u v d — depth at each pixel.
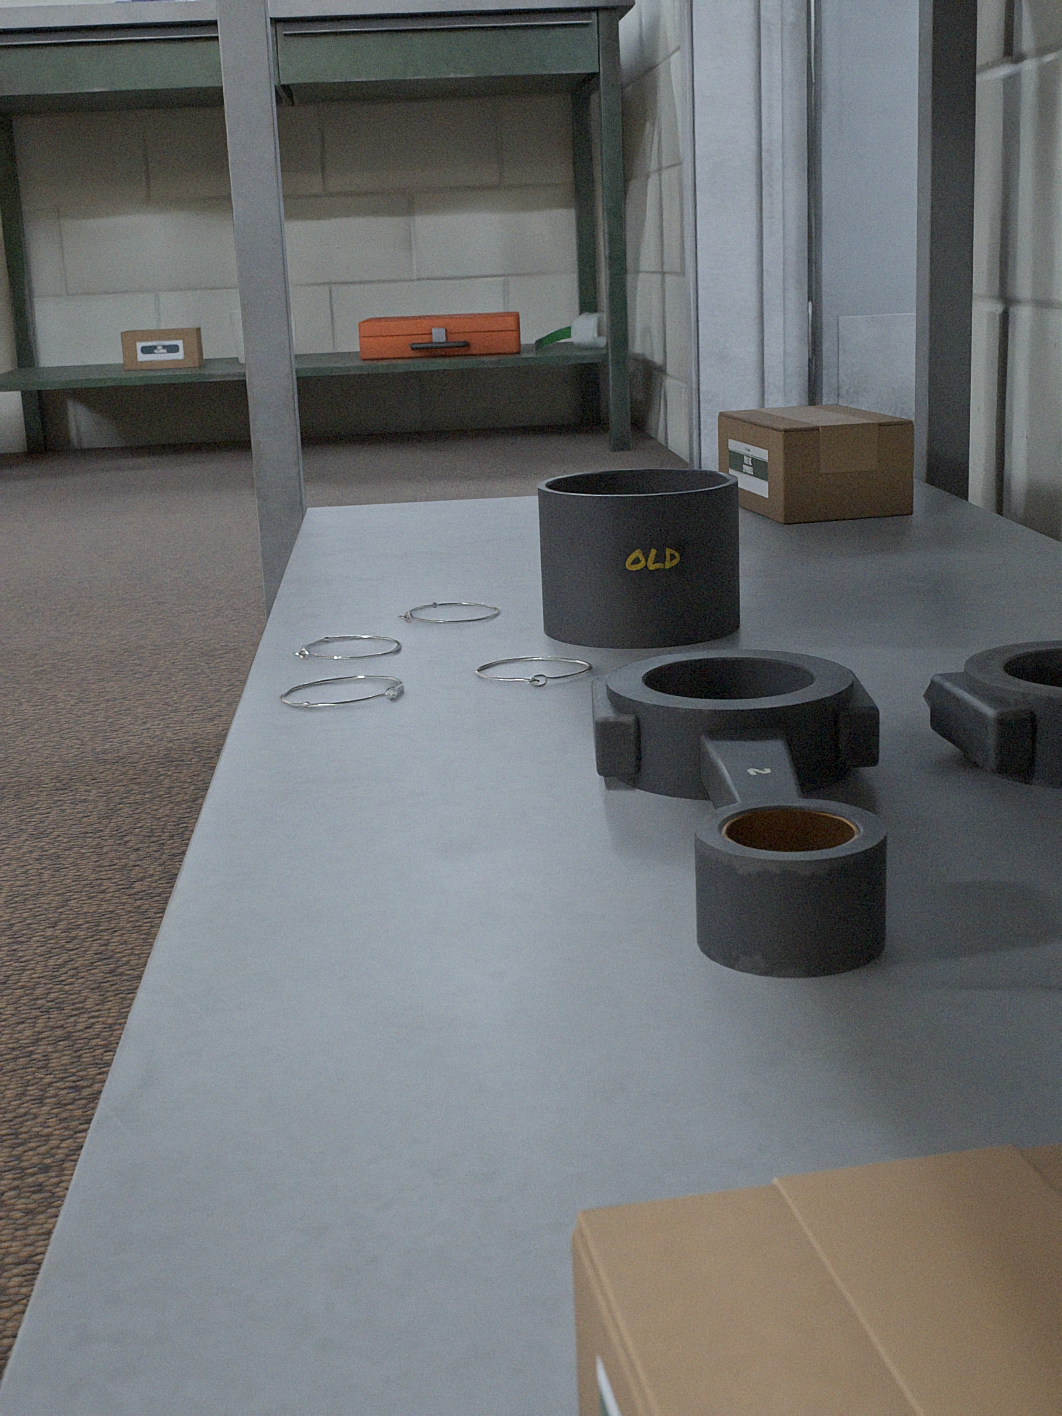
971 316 1.510
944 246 1.492
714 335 3.119
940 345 1.513
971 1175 0.315
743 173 3.051
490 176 3.991
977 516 1.346
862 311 3.090
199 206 3.958
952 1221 0.301
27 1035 0.968
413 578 1.189
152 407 4.064
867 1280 0.285
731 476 0.993
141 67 3.291
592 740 0.783
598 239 4.047
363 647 0.987
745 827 0.559
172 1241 0.396
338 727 0.823
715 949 0.536
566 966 0.539
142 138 3.914
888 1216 0.303
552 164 3.995
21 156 3.898
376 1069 0.476
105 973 1.049
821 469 1.338
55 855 1.263
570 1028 0.496
